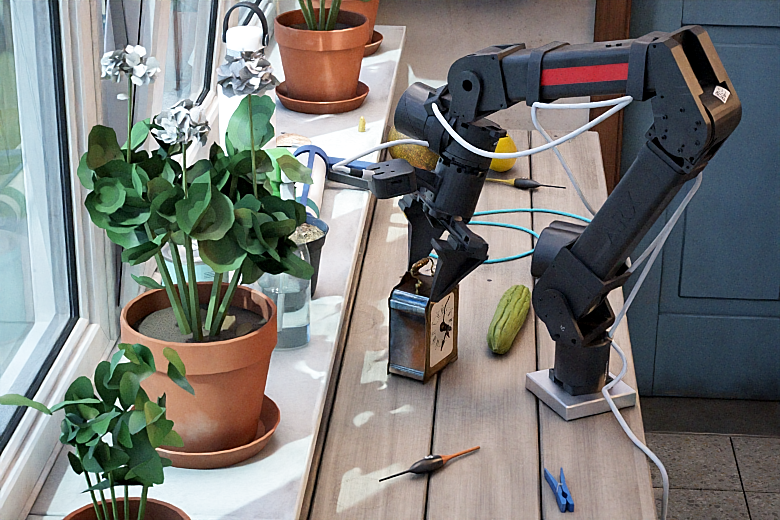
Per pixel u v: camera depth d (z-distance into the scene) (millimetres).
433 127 1841
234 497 1549
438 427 1815
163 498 1546
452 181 1843
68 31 1654
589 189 2511
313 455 1755
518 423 1825
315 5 2896
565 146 2696
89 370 1748
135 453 1254
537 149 1703
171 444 1270
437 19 3285
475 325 2059
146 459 1252
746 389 3724
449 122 1834
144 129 1640
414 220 1926
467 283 2179
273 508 1532
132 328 1619
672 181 1697
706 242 3600
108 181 1503
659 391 3740
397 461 1745
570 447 1776
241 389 1579
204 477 1582
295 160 1634
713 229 3587
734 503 3337
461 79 1793
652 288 3645
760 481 3418
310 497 1680
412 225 1927
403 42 3041
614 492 1691
